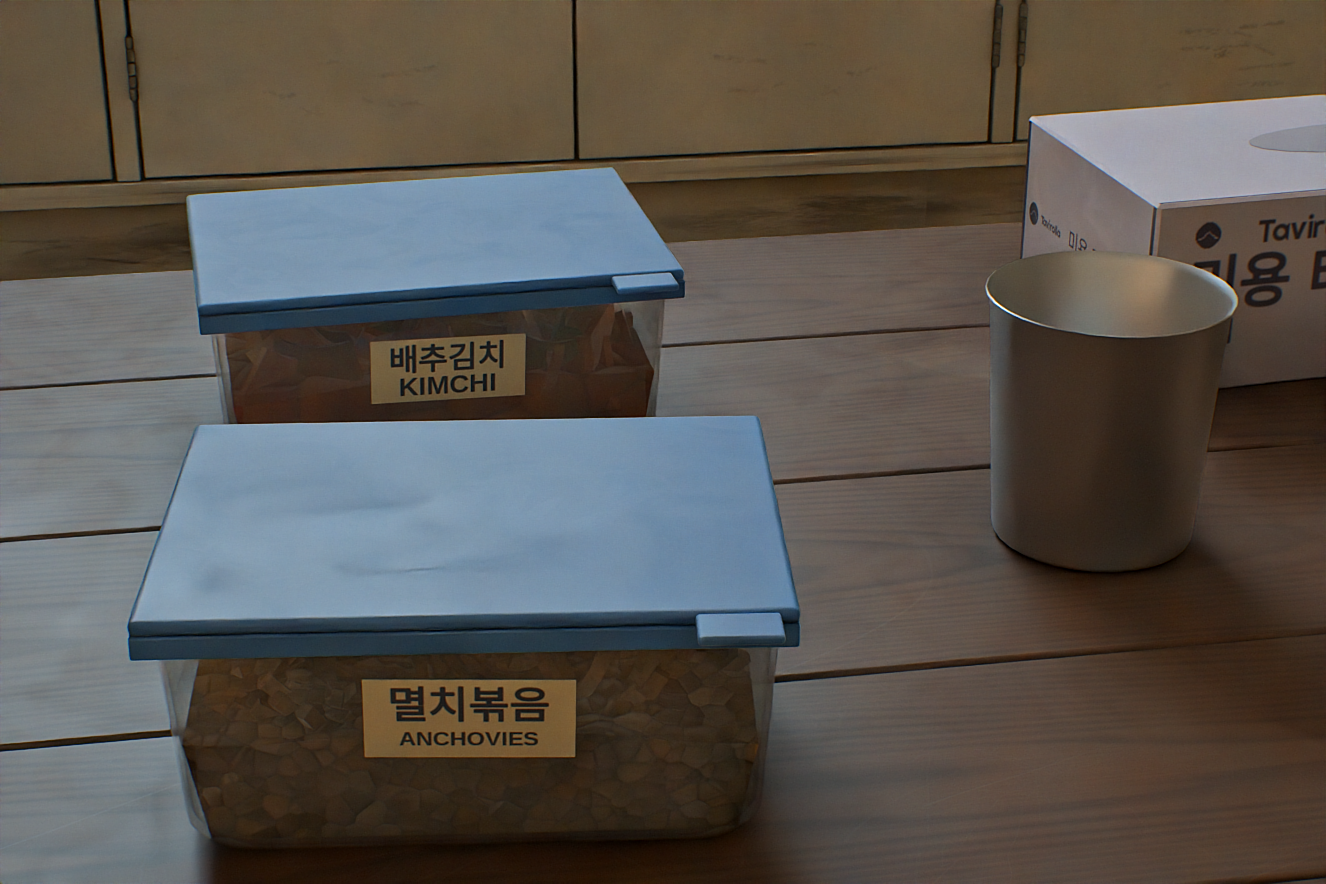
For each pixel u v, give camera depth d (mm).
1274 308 826
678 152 1838
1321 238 819
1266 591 692
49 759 606
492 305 736
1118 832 575
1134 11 1846
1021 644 662
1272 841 571
